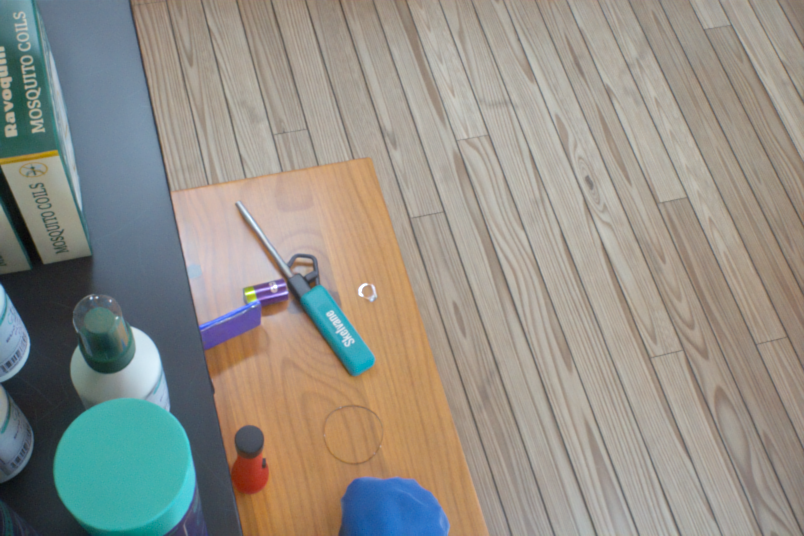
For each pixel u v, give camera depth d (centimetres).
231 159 208.4
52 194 52.6
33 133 49.3
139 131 64.7
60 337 57.7
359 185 116.8
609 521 183.7
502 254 206.3
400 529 95.0
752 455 193.2
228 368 104.7
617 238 211.6
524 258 206.6
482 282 202.8
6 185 54.1
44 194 52.3
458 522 100.4
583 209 213.9
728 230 216.1
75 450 36.7
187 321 59.2
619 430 192.1
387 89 221.6
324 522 98.7
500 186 213.8
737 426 195.6
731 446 193.5
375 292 110.4
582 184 216.7
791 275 213.0
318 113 216.4
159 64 216.9
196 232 111.3
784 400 199.4
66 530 52.9
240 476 96.2
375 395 105.4
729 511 187.5
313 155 211.4
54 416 55.5
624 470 188.5
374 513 95.1
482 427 188.8
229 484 55.2
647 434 192.4
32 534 46.3
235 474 96.8
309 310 106.8
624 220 213.9
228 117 213.0
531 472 186.1
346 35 227.0
